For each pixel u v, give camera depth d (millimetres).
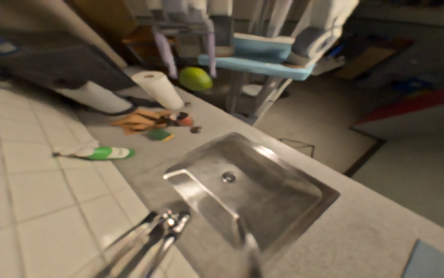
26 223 164
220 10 359
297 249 277
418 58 1595
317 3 267
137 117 462
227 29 393
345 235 294
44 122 367
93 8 1642
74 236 183
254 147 447
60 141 339
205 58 506
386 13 1711
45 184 220
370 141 1425
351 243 285
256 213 419
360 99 1954
